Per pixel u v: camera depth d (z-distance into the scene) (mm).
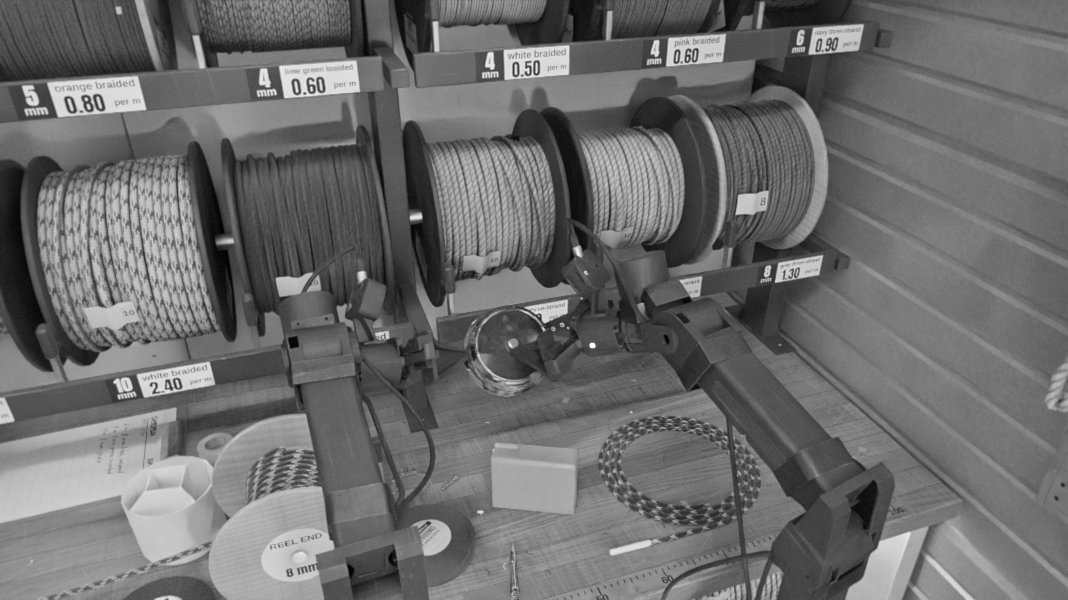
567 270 893
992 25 1045
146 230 1014
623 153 1262
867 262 1354
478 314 1144
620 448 1307
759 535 1138
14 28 858
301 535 932
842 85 1334
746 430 752
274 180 1087
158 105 881
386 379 835
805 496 704
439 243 1123
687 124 1248
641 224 1287
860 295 1379
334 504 642
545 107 1426
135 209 1016
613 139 1279
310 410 705
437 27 952
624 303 871
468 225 1163
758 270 1288
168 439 1304
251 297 1029
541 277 1350
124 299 1027
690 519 1159
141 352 1397
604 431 1346
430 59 958
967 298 1155
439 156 1180
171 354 1418
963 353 1180
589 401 1421
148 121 1214
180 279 1035
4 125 1151
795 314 1576
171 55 1051
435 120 1368
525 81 1389
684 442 1321
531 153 1220
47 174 1071
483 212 1171
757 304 1600
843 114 1344
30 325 1039
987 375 1144
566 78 1412
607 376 1491
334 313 850
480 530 1146
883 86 1245
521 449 1155
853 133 1328
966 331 1171
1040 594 1118
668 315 806
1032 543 1118
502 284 1585
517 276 1587
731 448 842
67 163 1205
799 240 1400
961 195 1135
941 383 1232
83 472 1247
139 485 1102
